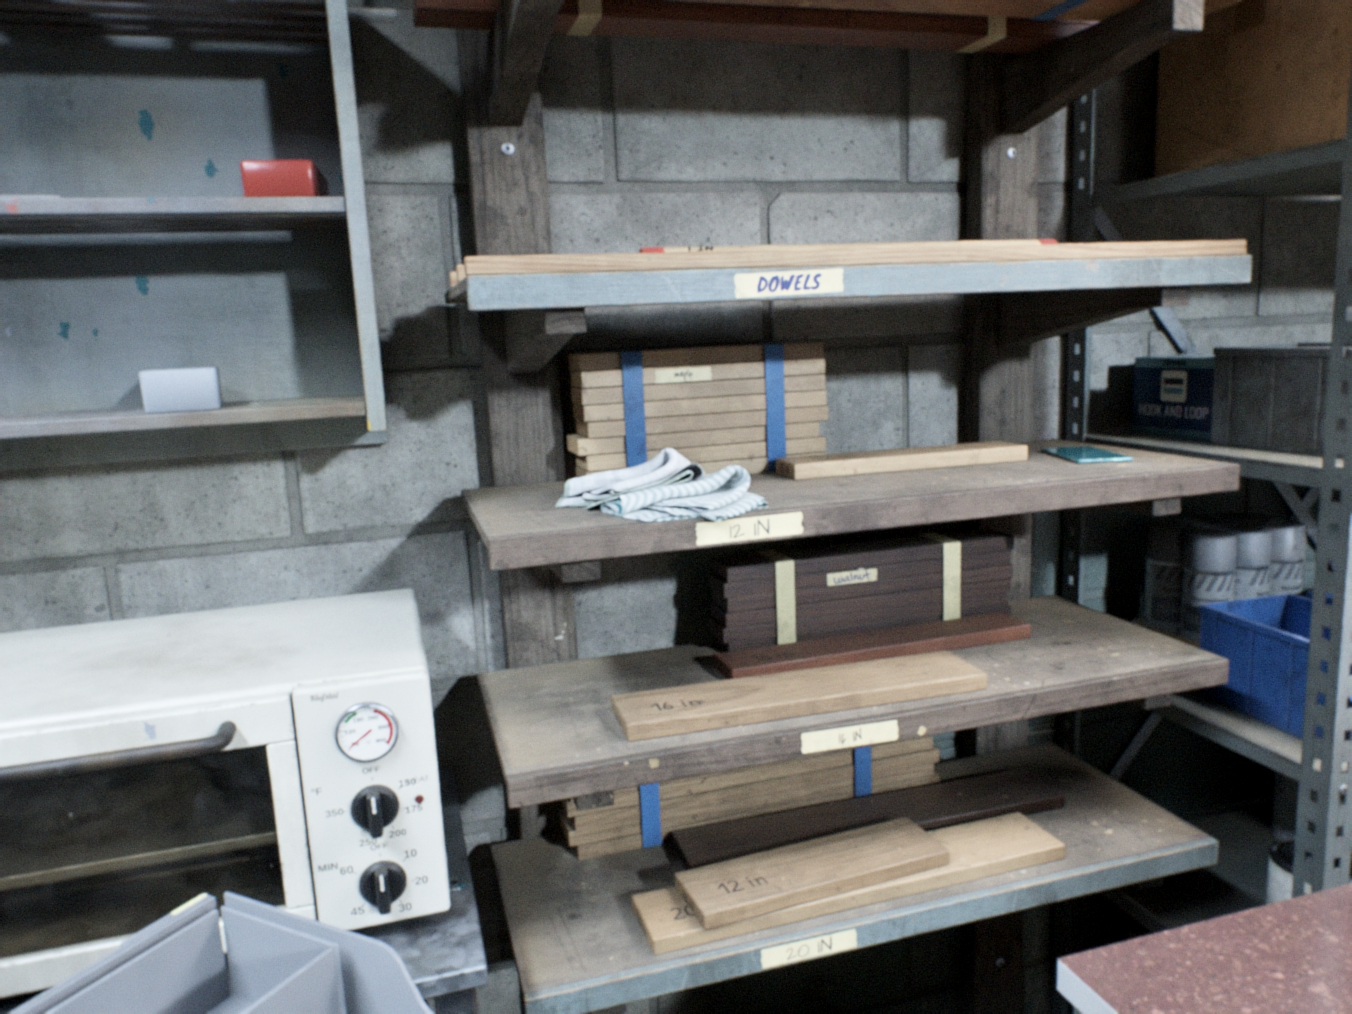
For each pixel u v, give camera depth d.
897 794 1.310
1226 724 1.241
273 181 0.958
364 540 1.209
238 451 1.124
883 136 1.317
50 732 0.792
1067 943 1.569
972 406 1.388
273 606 1.114
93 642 1.005
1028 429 1.400
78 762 0.764
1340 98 1.071
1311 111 1.107
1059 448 1.280
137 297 1.070
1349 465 1.033
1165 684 1.134
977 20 1.155
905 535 1.421
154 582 1.144
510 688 1.165
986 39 1.174
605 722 1.050
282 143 1.087
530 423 1.196
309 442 1.144
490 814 1.307
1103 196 1.345
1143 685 1.125
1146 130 1.431
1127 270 1.033
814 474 1.145
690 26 1.075
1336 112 1.078
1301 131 1.122
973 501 1.023
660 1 1.044
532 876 1.186
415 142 1.151
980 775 1.396
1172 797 1.645
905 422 1.398
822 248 0.987
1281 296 1.547
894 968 1.535
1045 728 1.553
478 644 1.271
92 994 0.489
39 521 1.101
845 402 1.361
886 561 1.278
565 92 1.190
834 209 1.312
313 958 0.523
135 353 1.078
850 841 1.160
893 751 1.335
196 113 1.059
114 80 1.033
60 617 1.122
